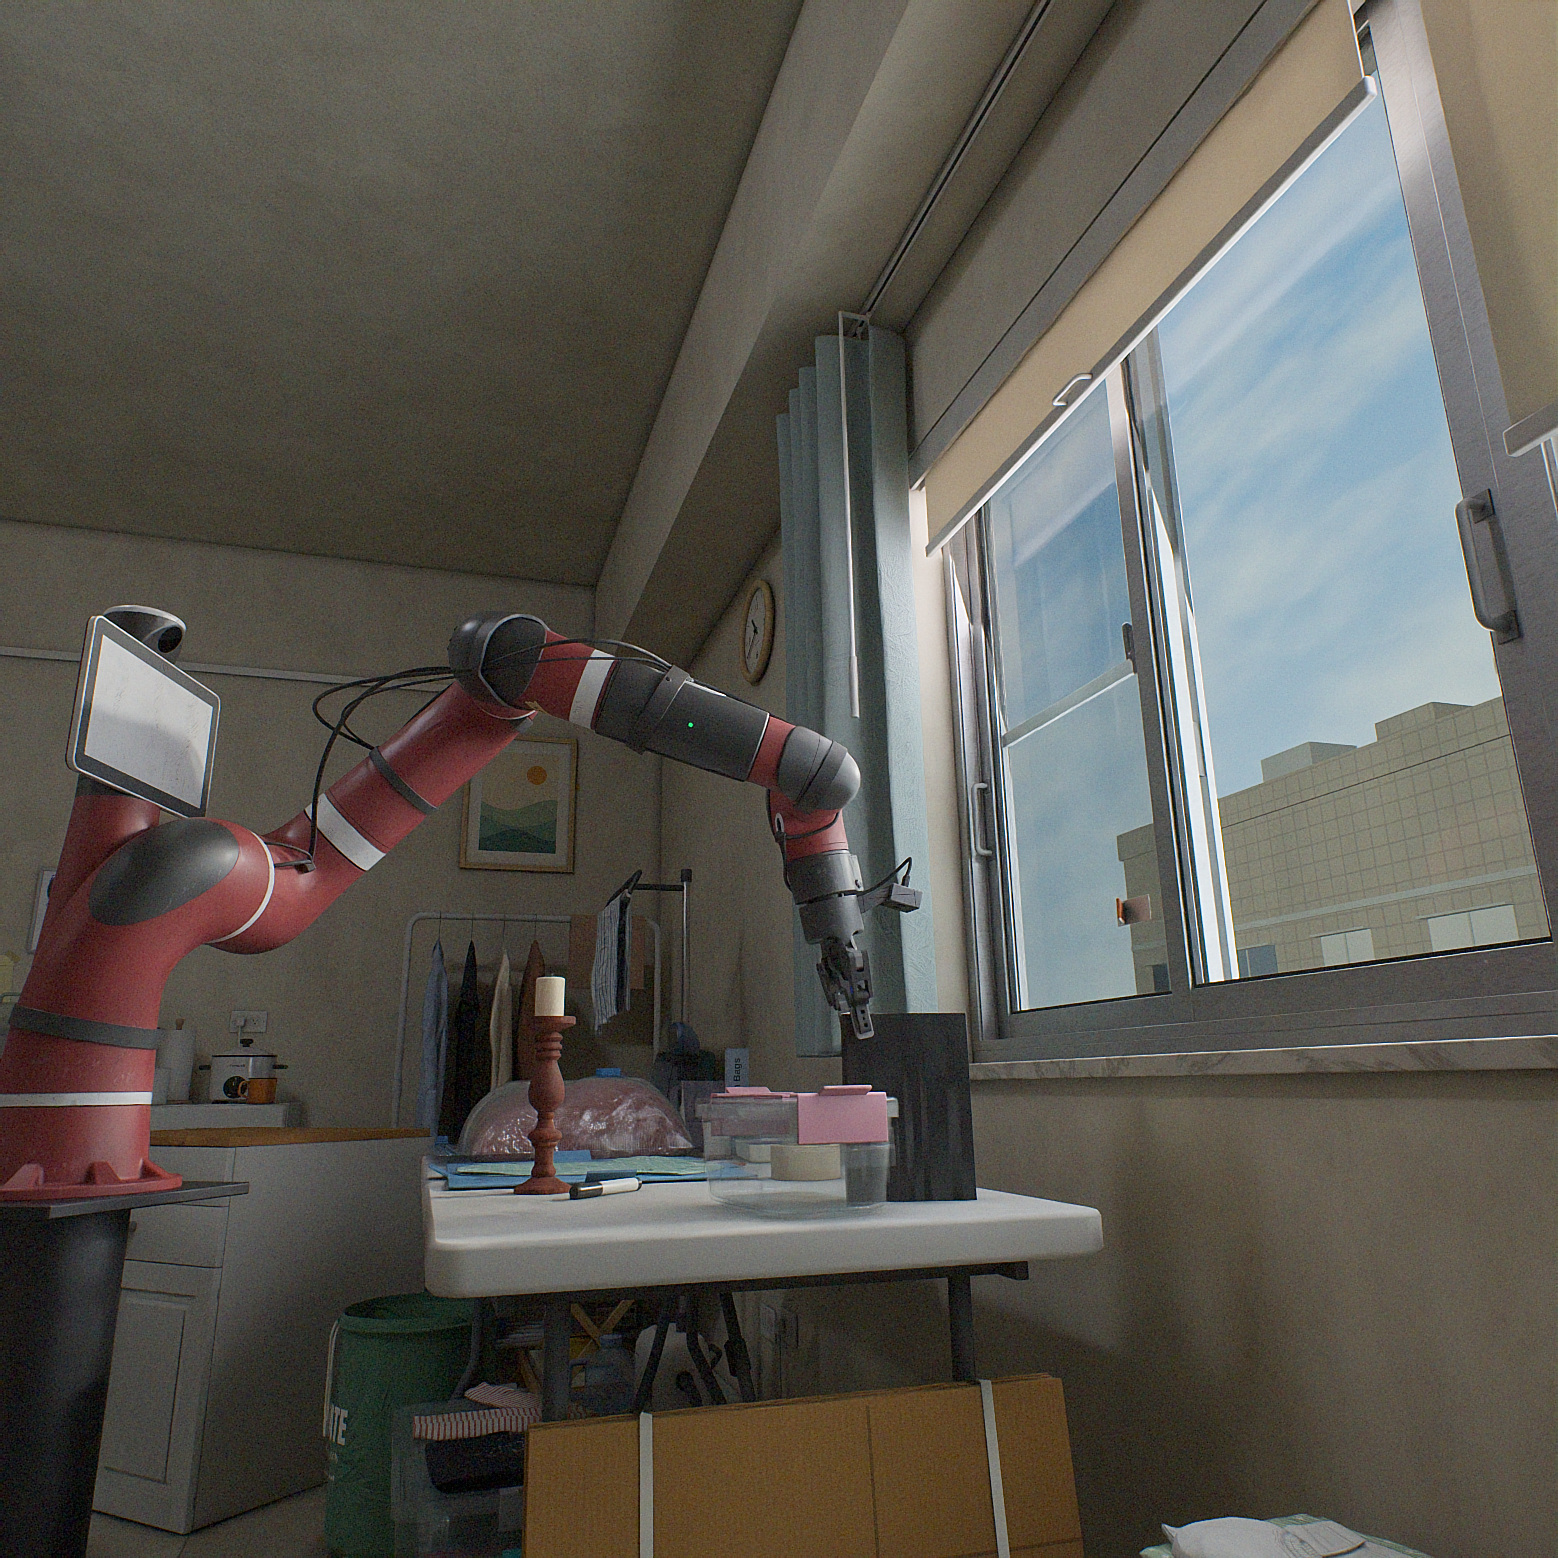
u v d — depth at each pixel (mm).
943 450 2168
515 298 3045
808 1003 2145
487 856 4369
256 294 3015
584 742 4619
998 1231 1138
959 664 2197
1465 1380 974
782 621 3123
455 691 1394
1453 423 1141
